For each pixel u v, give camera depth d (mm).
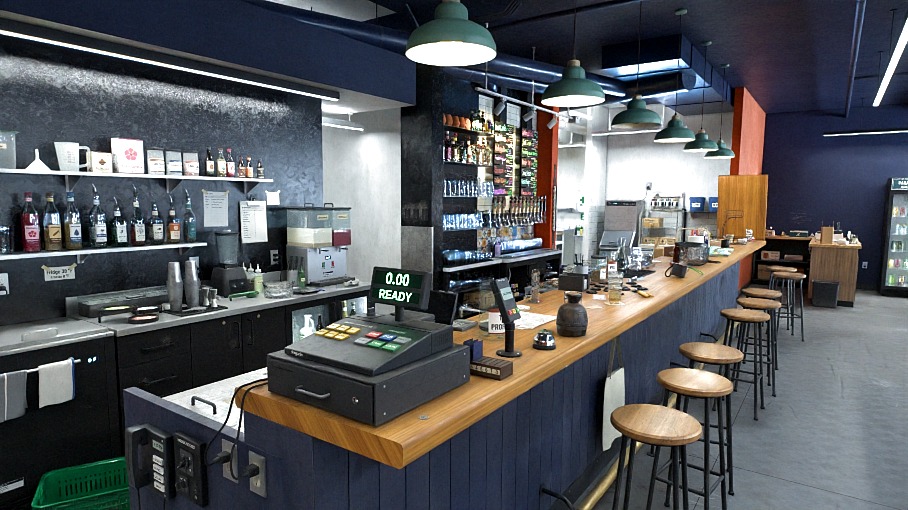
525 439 2345
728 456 2973
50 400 2567
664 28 5397
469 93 6127
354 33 4547
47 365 2551
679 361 4777
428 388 1414
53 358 2617
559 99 3222
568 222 13162
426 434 1248
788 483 3094
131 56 3070
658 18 5102
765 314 4042
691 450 3496
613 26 5344
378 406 1258
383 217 5621
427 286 1539
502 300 1823
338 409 1318
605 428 2997
